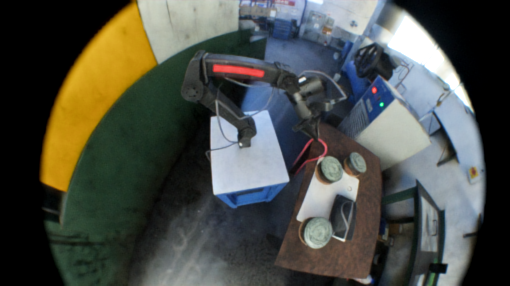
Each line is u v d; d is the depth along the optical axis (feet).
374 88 2.109
